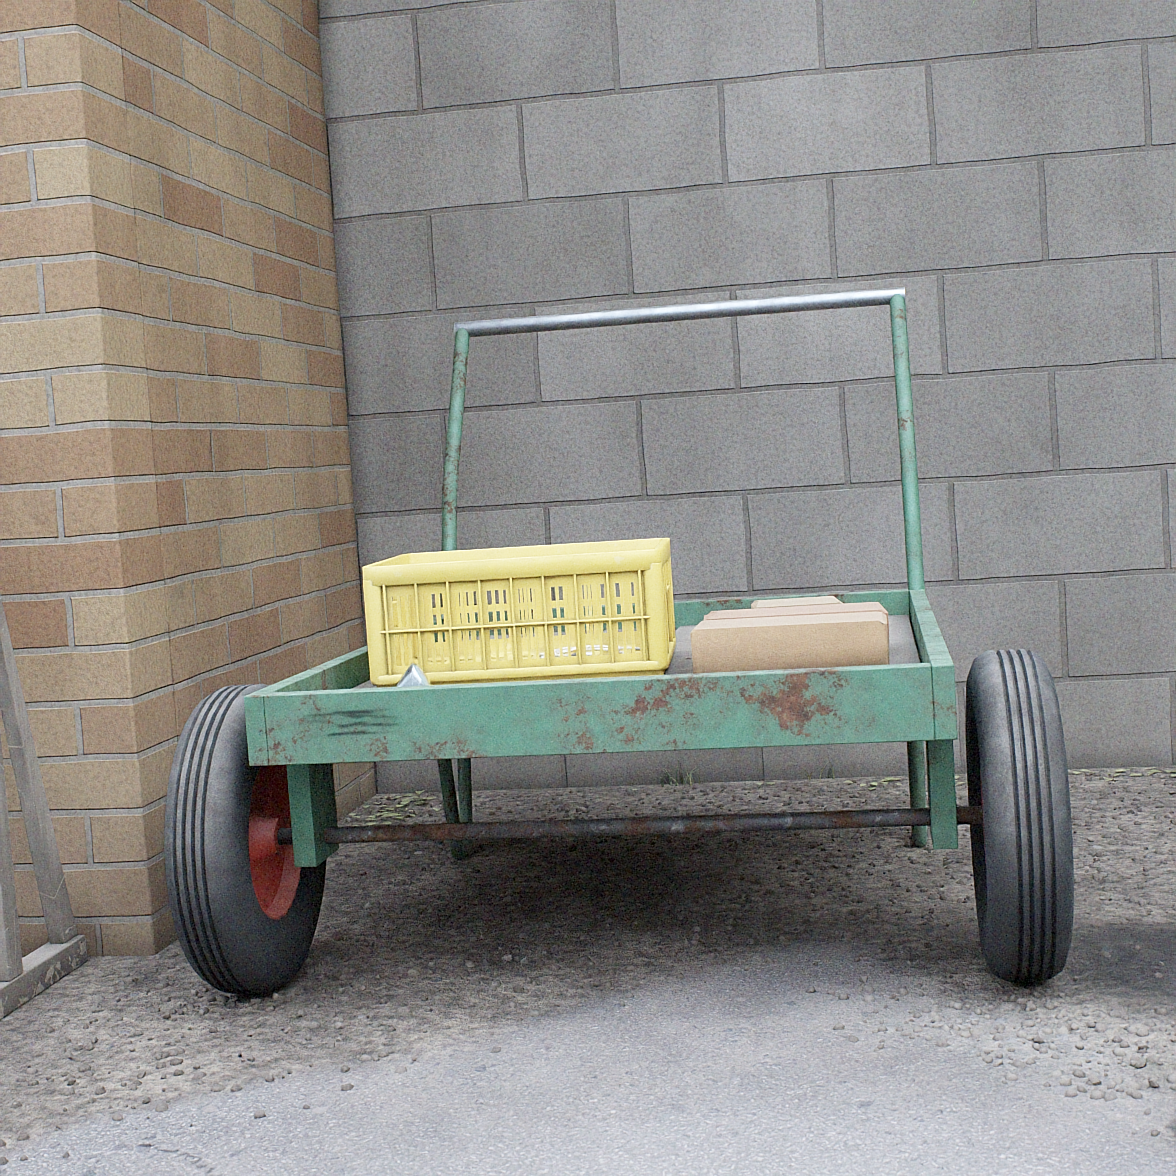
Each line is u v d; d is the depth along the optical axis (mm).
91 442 2418
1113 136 3258
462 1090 1858
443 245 3480
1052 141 3277
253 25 3091
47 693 2460
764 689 1965
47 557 2443
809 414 3392
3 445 2439
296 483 3198
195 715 2172
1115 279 3280
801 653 2225
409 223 3487
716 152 3379
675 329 3420
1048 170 3283
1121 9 3237
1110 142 3260
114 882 2467
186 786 2098
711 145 3379
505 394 3485
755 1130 1694
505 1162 1656
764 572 3432
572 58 3408
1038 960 1979
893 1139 1651
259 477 3004
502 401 3487
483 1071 1909
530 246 3452
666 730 1987
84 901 2477
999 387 3331
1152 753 3342
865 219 3344
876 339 3360
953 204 3316
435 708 2028
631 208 3414
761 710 1967
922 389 3354
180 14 2749
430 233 3482
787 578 3426
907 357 3053
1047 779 1924
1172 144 3243
